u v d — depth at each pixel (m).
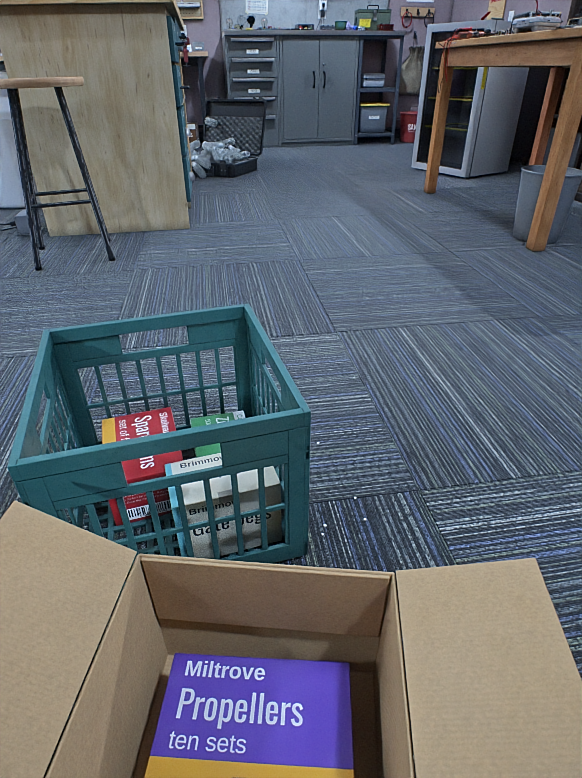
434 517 0.784
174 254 1.904
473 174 3.169
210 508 0.610
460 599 0.429
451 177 3.221
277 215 2.396
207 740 0.454
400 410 1.029
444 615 0.421
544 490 0.831
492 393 1.080
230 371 1.166
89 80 1.842
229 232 2.153
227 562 0.485
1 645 0.375
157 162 2.037
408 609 0.434
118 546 0.485
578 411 1.021
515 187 2.951
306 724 0.466
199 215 2.410
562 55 1.644
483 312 1.436
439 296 1.538
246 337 0.859
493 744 0.334
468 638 0.399
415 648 0.404
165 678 0.574
